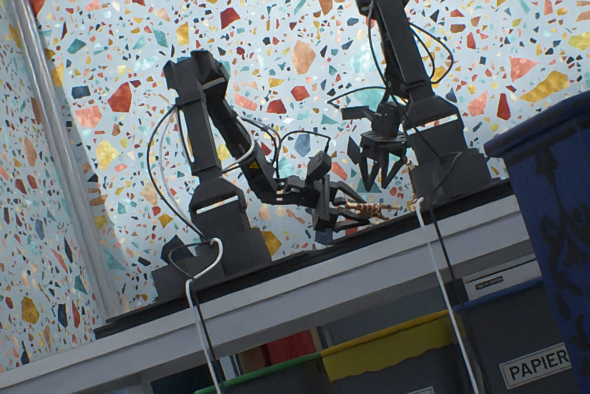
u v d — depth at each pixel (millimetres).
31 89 3424
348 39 3229
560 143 1485
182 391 4233
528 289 3268
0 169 3152
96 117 3419
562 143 1482
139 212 3381
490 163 3127
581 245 1494
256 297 2459
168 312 2522
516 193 1581
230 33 3317
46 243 3238
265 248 2634
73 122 3438
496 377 3303
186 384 4275
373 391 3394
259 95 3293
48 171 3366
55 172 3398
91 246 3375
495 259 3063
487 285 4490
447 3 3160
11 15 3451
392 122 2895
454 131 2525
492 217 2336
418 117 2535
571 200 1491
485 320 3307
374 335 3353
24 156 3278
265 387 3473
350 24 3228
